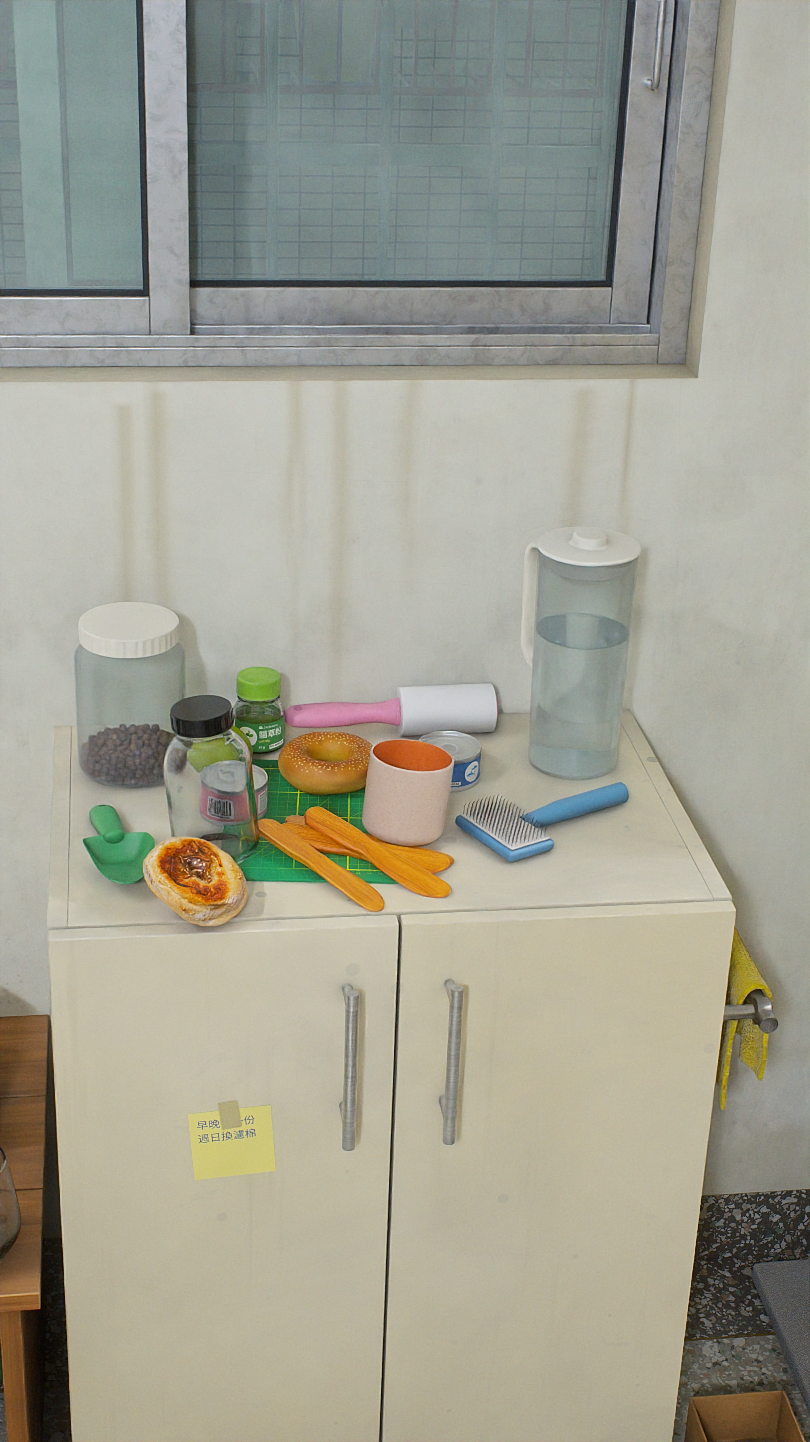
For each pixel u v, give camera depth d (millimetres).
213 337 2033
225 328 2069
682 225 2050
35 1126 2110
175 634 1987
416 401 2041
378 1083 1883
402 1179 1936
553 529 2123
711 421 2095
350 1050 1809
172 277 2009
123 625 1981
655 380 2067
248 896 1841
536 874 1895
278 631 2130
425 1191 1946
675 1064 1921
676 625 2193
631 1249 2014
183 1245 1933
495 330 2109
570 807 1976
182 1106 1863
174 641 1984
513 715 2201
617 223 2089
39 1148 2078
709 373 2072
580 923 1836
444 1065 1884
